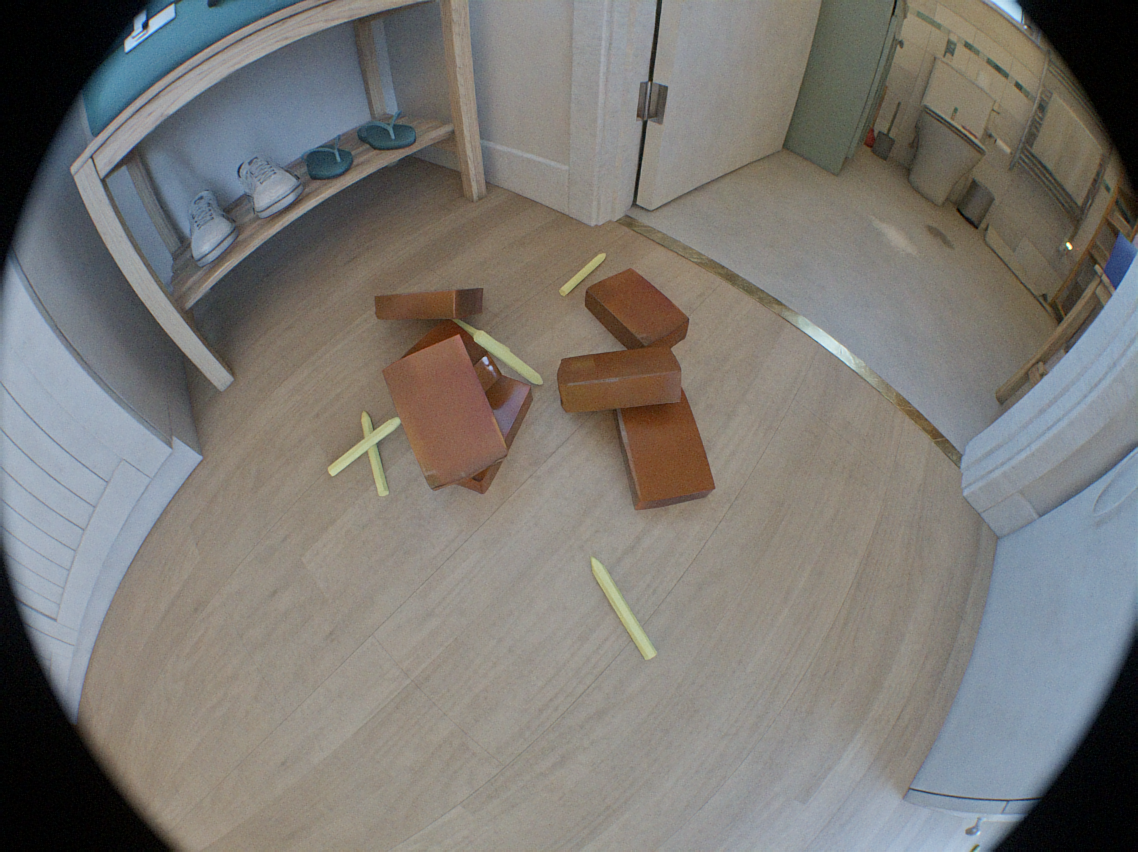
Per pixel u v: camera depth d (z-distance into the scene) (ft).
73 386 0.443
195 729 0.626
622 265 1.988
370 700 0.943
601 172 1.867
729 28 1.371
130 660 0.637
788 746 0.883
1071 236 1.853
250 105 1.398
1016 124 1.756
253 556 1.137
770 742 0.902
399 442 1.436
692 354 1.699
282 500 1.274
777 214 2.448
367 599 1.128
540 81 1.598
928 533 1.268
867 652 1.036
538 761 0.893
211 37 0.363
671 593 1.198
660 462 1.315
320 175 1.595
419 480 1.364
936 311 2.103
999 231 3.523
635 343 1.618
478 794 0.807
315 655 0.991
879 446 1.495
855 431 1.531
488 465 1.191
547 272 1.938
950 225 3.308
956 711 0.747
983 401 1.690
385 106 2.233
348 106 2.107
